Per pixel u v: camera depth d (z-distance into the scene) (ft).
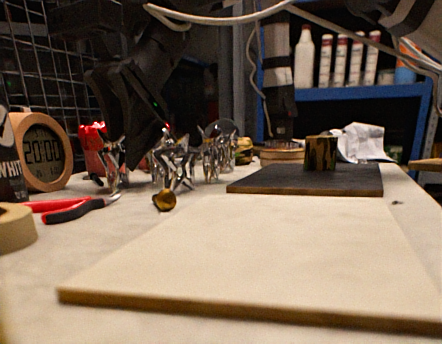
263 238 0.983
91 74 1.760
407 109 8.293
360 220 1.130
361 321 0.606
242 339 0.595
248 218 1.183
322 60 7.196
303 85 7.442
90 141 2.234
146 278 0.749
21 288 0.795
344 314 0.608
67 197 1.732
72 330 0.632
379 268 0.773
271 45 3.317
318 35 8.149
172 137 1.725
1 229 0.970
